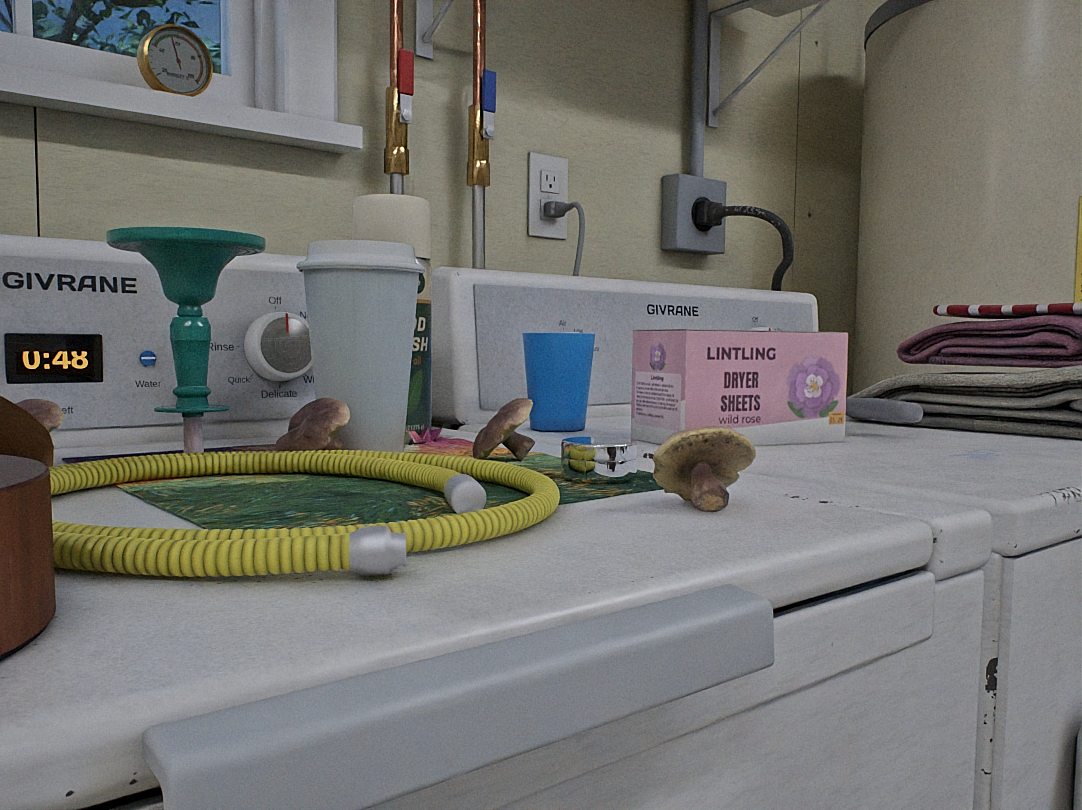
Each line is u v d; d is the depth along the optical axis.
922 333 1.027
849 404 0.920
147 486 0.521
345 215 1.078
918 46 1.357
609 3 1.319
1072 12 1.226
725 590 0.345
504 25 1.205
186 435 0.621
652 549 0.382
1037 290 1.263
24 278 0.707
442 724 0.245
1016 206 1.267
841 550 0.403
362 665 0.254
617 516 0.454
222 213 0.986
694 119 1.416
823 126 1.670
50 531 0.272
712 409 0.770
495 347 0.993
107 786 0.212
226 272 0.808
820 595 0.420
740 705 0.365
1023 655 0.540
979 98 1.287
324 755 0.223
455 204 1.175
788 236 1.344
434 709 0.244
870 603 0.423
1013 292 1.276
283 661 0.245
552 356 0.882
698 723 0.349
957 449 0.786
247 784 0.211
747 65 1.523
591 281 1.093
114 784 0.213
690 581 0.341
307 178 1.045
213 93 1.015
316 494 0.499
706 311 1.217
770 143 1.575
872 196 1.469
